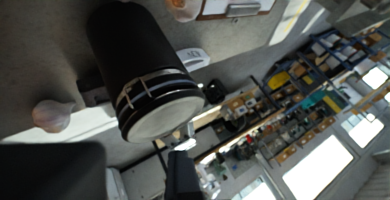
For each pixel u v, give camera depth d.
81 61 0.278
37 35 0.217
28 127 0.330
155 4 0.268
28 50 0.225
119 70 0.184
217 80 2.711
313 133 5.386
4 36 0.201
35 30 0.212
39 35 0.219
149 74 0.180
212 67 2.351
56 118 0.284
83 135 2.012
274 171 4.935
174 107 0.187
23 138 1.543
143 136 0.207
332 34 3.648
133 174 3.824
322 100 6.159
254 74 3.544
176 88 0.179
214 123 5.269
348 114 6.518
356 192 4.988
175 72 0.195
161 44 0.212
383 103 6.663
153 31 0.222
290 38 3.011
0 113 0.276
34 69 0.249
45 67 0.255
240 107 3.147
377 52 3.554
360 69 3.412
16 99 0.271
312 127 5.903
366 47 3.461
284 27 2.540
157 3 0.268
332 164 5.414
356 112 3.361
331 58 3.329
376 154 5.579
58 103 0.305
